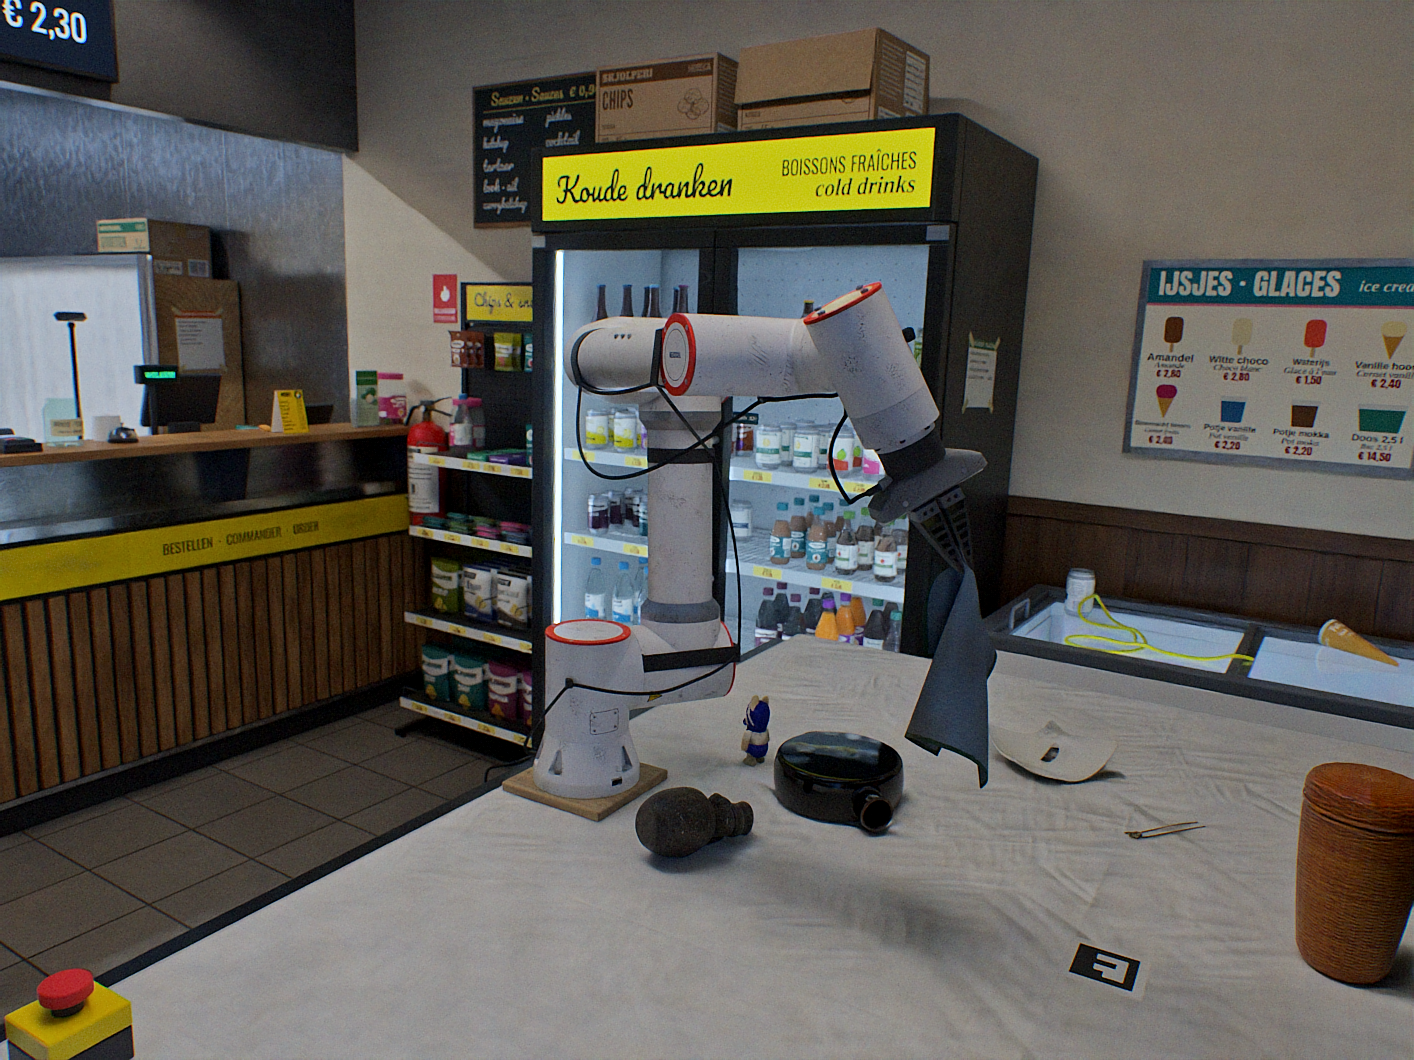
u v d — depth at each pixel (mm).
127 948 2534
